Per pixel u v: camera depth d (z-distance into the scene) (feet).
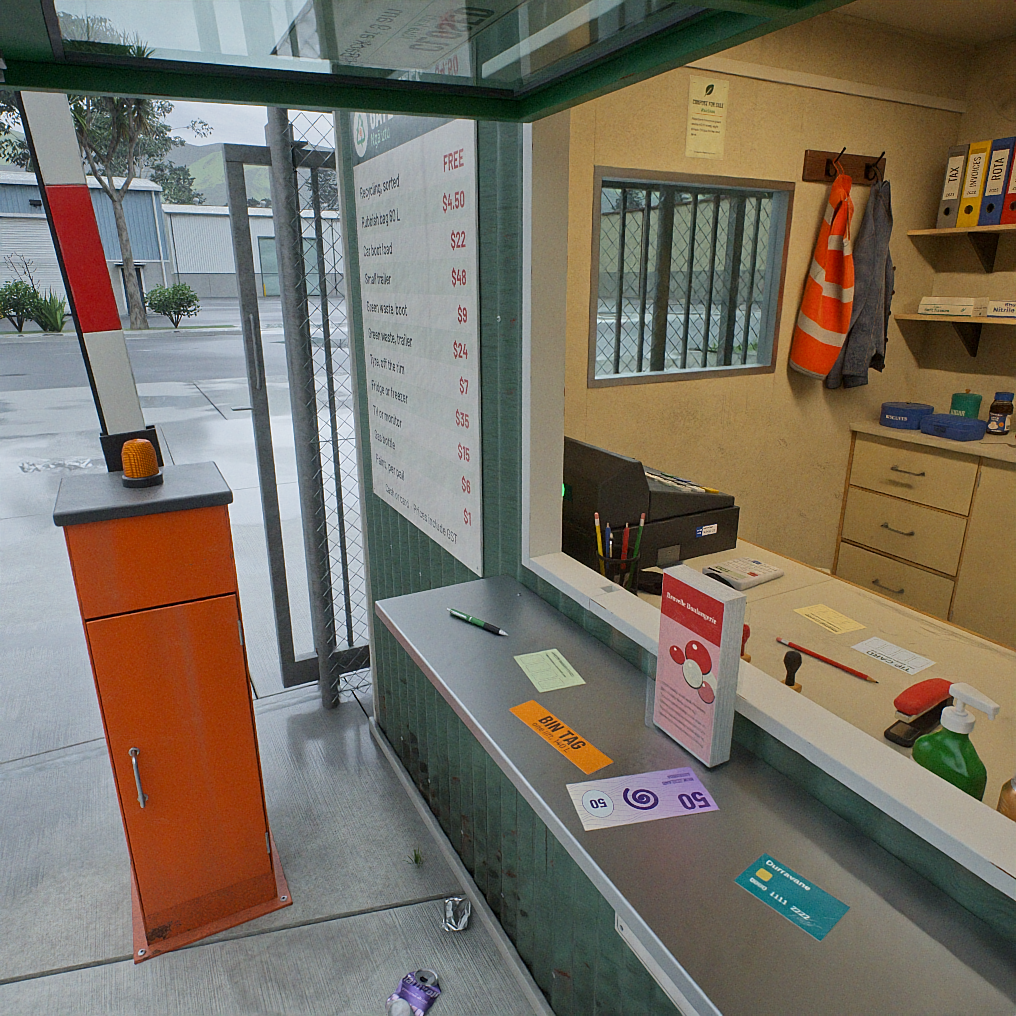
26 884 6.182
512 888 5.409
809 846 2.361
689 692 2.762
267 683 9.258
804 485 10.330
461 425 4.834
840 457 10.539
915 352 10.701
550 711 3.104
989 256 9.625
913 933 2.046
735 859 2.309
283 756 7.837
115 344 5.329
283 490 17.777
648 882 2.222
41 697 8.960
